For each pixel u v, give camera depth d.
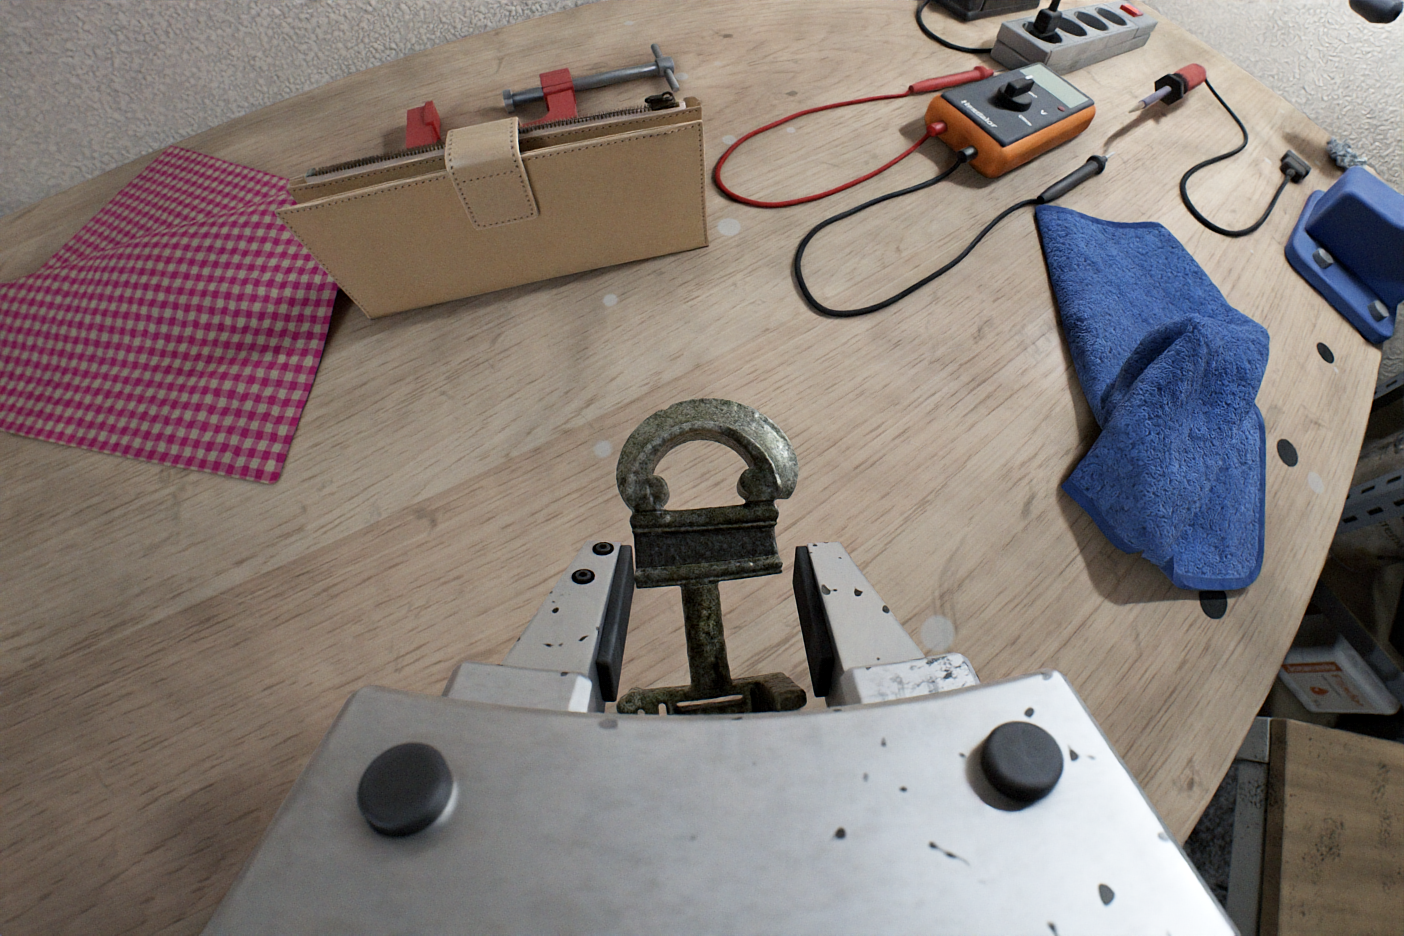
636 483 0.086
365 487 0.180
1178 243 0.321
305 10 0.316
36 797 0.070
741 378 0.244
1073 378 0.263
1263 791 0.196
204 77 0.289
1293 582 0.190
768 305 0.272
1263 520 0.203
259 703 0.116
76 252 0.211
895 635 0.061
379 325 0.230
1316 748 0.197
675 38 0.431
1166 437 0.202
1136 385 0.220
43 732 0.082
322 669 0.131
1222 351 0.220
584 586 0.067
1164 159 0.417
